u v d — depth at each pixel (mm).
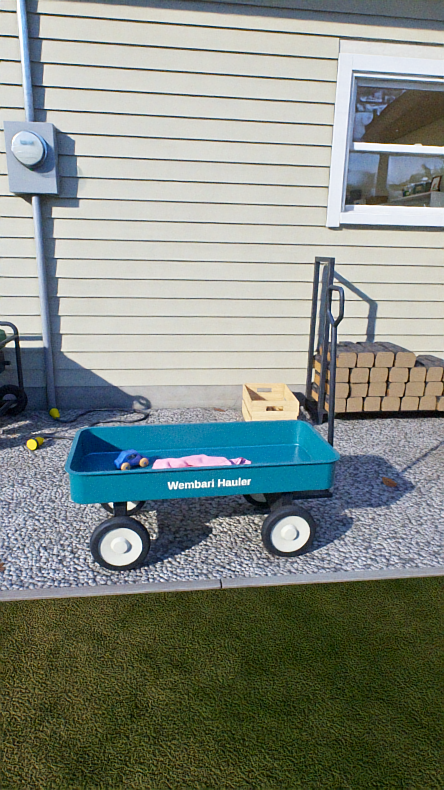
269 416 2891
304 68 2875
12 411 3111
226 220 3052
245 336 3275
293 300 3247
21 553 1741
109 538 1614
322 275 3217
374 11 2833
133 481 1561
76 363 3189
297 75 2877
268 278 3179
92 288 3074
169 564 1700
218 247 3098
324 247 3175
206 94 2848
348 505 2122
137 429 1931
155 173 2935
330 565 1715
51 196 2900
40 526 1910
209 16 2748
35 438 2634
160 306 3154
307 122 2951
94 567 1675
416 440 2873
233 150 2952
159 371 3272
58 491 2183
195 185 2984
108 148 2870
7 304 3043
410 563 1737
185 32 2759
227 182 2997
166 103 2843
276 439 2043
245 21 2774
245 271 3155
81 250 3006
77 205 2937
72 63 2730
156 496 1589
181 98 2848
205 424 1972
